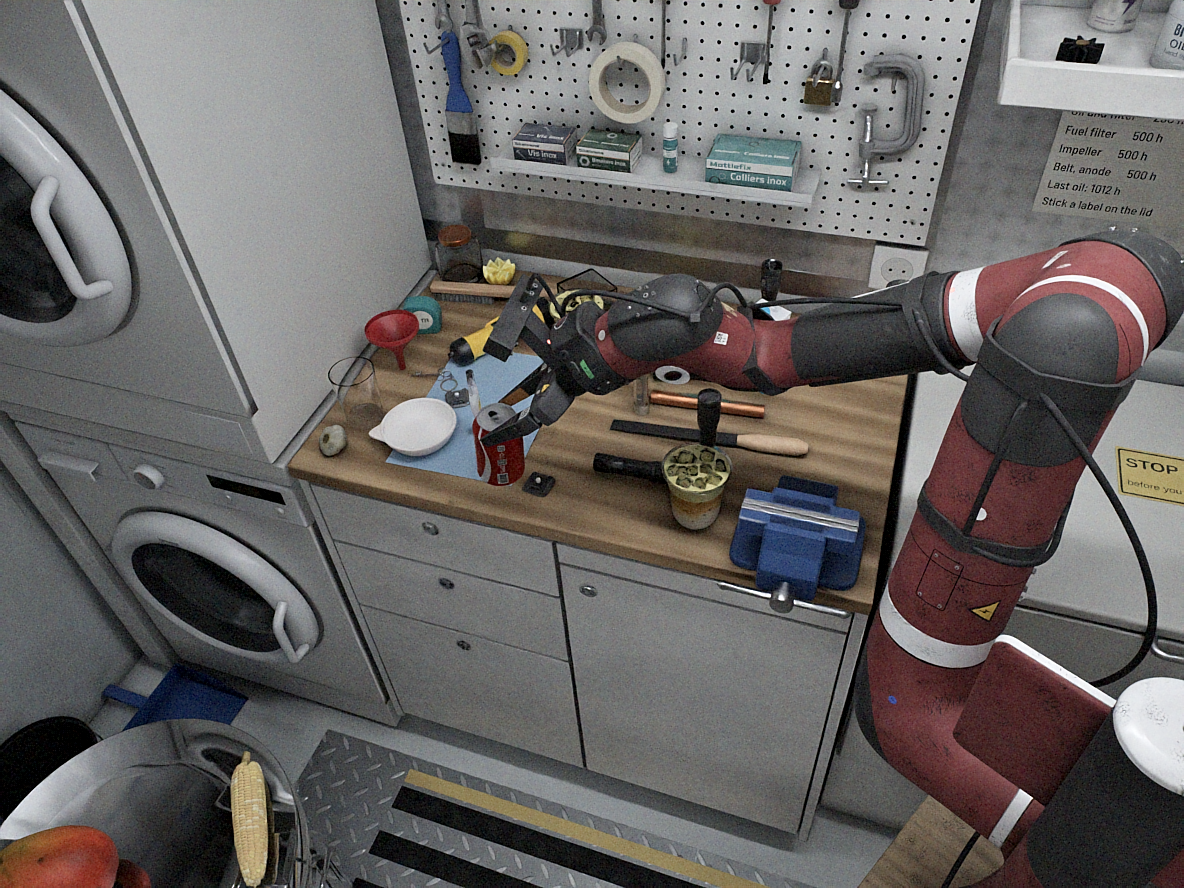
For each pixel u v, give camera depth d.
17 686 1.914
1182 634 1.130
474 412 1.373
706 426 1.222
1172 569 1.193
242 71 1.195
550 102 1.474
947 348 0.859
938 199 1.393
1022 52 1.073
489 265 1.721
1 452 1.713
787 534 1.109
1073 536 1.240
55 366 1.434
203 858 1.266
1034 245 1.392
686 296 0.950
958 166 1.349
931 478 0.762
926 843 1.122
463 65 1.481
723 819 1.883
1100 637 1.182
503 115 1.520
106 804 1.331
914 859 1.110
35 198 1.049
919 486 1.321
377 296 1.623
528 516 1.317
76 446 1.630
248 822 1.259
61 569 1.964
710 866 1.816
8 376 1.510
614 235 1.640
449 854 1.864
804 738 1.488
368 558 1.562
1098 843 0.639
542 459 1.397
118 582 1.994
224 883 1.240
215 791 1.335
